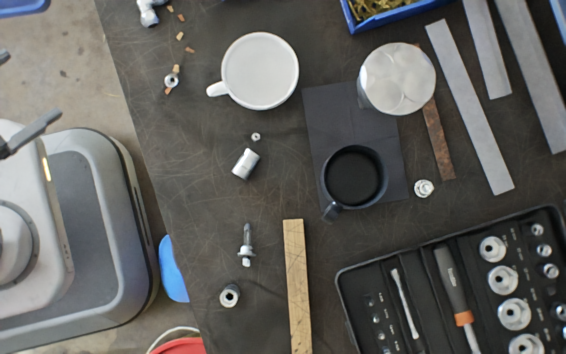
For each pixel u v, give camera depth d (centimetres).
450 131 116.3
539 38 116.8
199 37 116.9
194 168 116.2
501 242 110.9
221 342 115.2
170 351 176.0
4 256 136.9
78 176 175.0
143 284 179.5
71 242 174.5
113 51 116.8
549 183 116.0
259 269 115.6
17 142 101.4
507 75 116.6
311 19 117.0
